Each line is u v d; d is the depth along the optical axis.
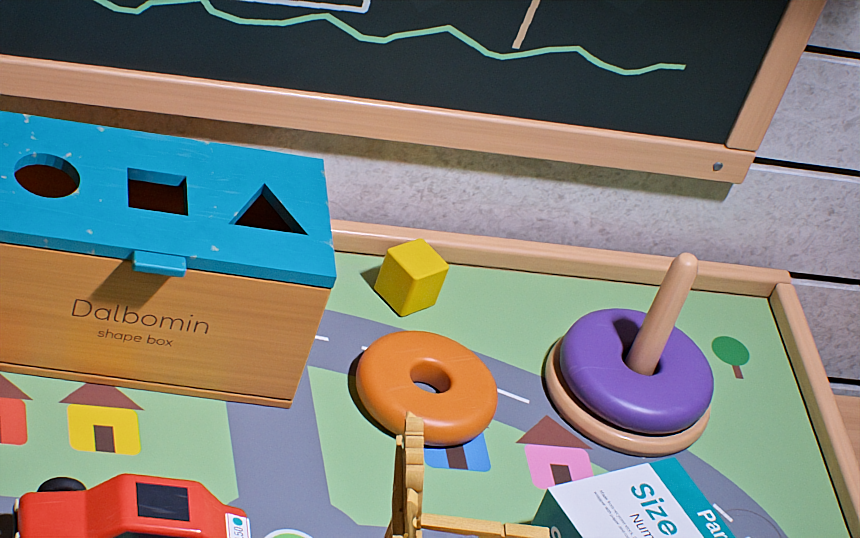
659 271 1.791
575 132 1.707
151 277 1.520
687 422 1.663
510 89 1.679
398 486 1.378
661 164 1.738
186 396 1.591
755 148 1.741
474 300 1.736
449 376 1.644
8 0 1.567
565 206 1.772
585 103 1.697
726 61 1.690
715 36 1.674
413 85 1.664
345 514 1.554
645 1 1.645
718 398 1.731
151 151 1.574
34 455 1.517
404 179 1.733
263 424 1.592
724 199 1.791
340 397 1.629
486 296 1.742
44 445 1.526
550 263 1.770
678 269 1.625
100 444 1.540
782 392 1.755
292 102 1.652
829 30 1.698
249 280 1.530
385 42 1.636
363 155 1.712
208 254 1.518
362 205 1.743
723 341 1.778
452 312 1.720
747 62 1.693
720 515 1.646
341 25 1.621
